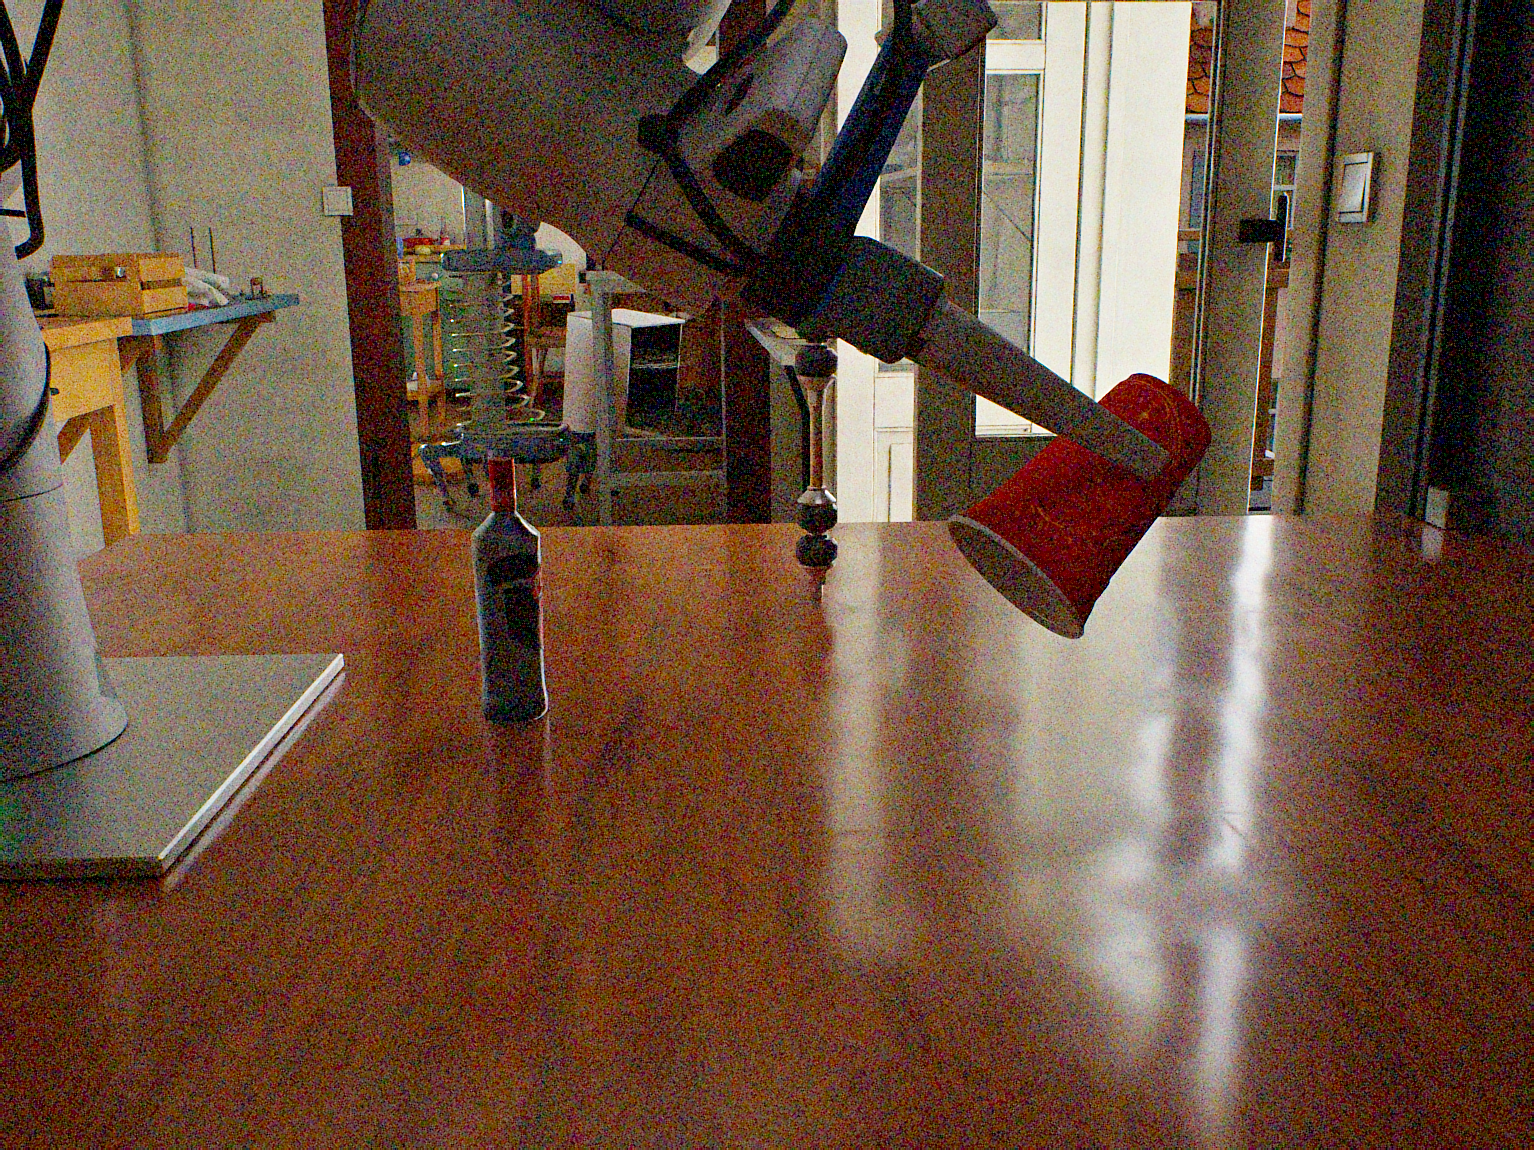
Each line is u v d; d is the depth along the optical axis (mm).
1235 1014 507
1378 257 1622
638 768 744
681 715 825
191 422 4131
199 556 1244
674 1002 518
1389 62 1585
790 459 4312
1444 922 572
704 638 980
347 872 625
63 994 527
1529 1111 450
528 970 541
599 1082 469
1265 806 688
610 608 1060
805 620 1023
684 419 6785
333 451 4187
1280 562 1187
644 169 536
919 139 1816
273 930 574
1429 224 1571
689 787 718
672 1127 446
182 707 814
